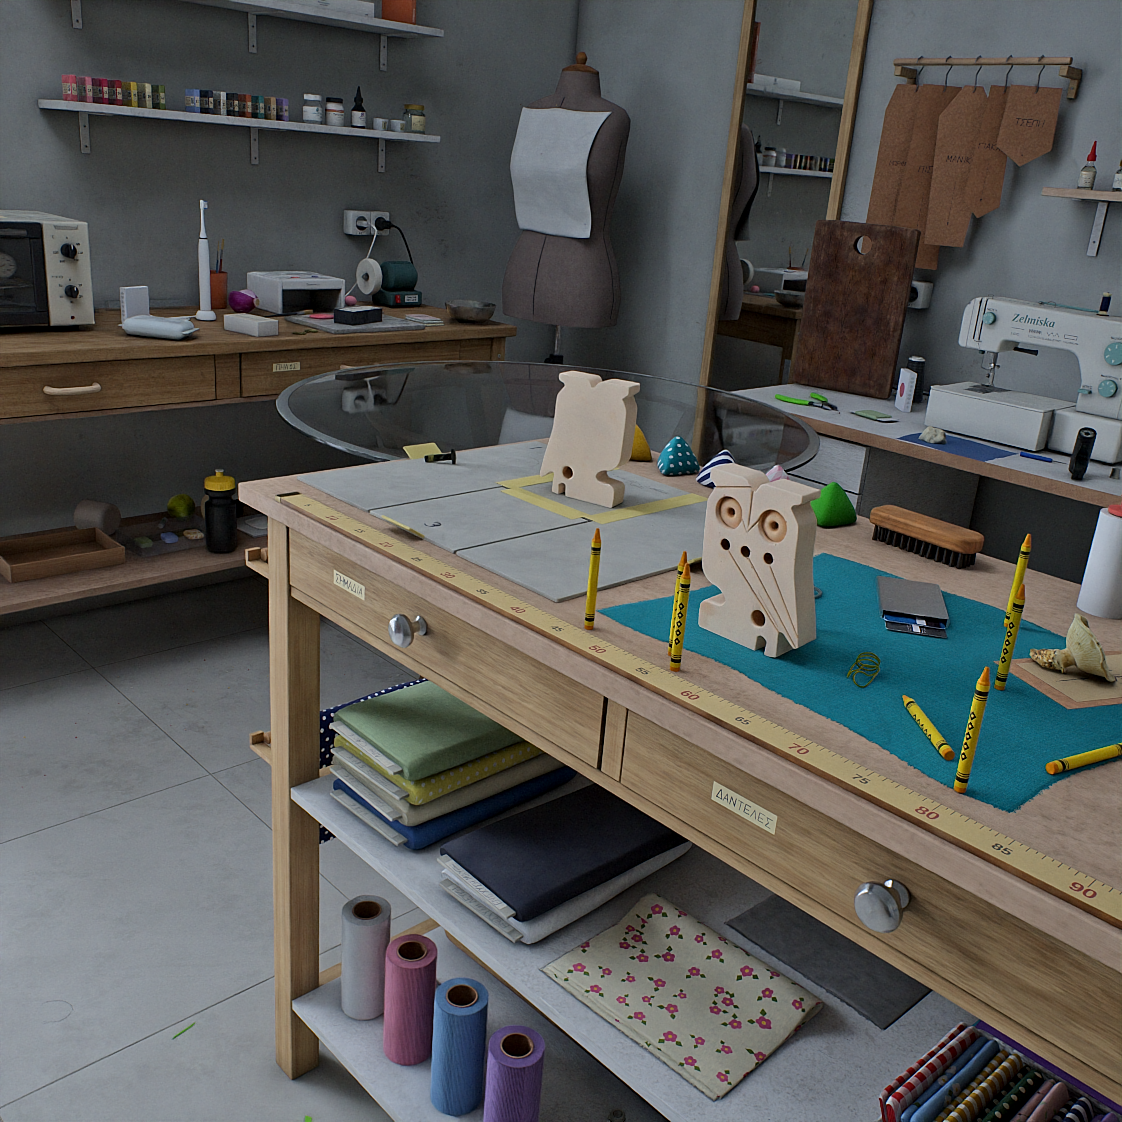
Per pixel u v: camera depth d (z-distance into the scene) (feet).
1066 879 2.136
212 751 7.671
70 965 5.625
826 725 2.706
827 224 8.796
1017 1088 2.839
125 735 7.784
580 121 10.060
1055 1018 2.216
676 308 11.277
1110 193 7.598
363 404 6.964
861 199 9.566
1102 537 3.519
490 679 3.391
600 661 2.927
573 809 4.250
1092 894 2.096
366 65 10.050
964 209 8.717
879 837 2.359
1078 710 2.891
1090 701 2.947
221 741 7.807
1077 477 6.863
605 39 11.321
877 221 9.136
